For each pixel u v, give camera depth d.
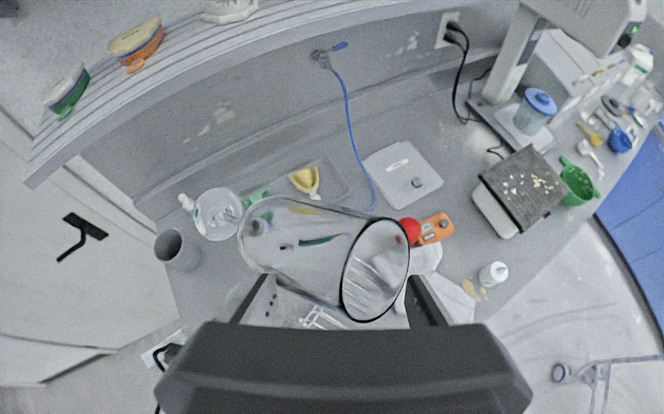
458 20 0.611
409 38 0.606
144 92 0.240
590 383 0.893
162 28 0.285
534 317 1.305
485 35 0.708
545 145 0.695
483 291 0.553
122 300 0.926
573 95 0.622
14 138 0.276
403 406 0.054
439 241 0.595
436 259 0.574
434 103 0.805
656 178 0.908
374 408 0.054
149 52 0.268
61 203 0.458
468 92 0.830
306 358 0.067
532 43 0.550
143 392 1.214
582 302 1.299
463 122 0.752
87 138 0.235
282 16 0.285
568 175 0.636
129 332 1.209
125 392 1.205
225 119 0.561
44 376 1.062
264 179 0.682
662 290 0.996
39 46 0.221
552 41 0.702
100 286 0.774
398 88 0.728
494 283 0.523
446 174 0.688
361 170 0.703
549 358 1.189
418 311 0.112
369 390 0.057
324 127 0.723
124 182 0.531
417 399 0.056
